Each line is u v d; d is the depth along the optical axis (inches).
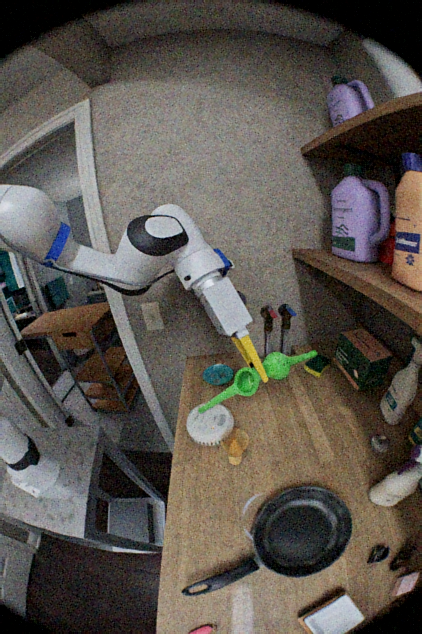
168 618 3.88
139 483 31.54
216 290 13.59
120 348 79.06
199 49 8.65
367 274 12.69
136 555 28.13
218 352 33.12
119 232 23.94
